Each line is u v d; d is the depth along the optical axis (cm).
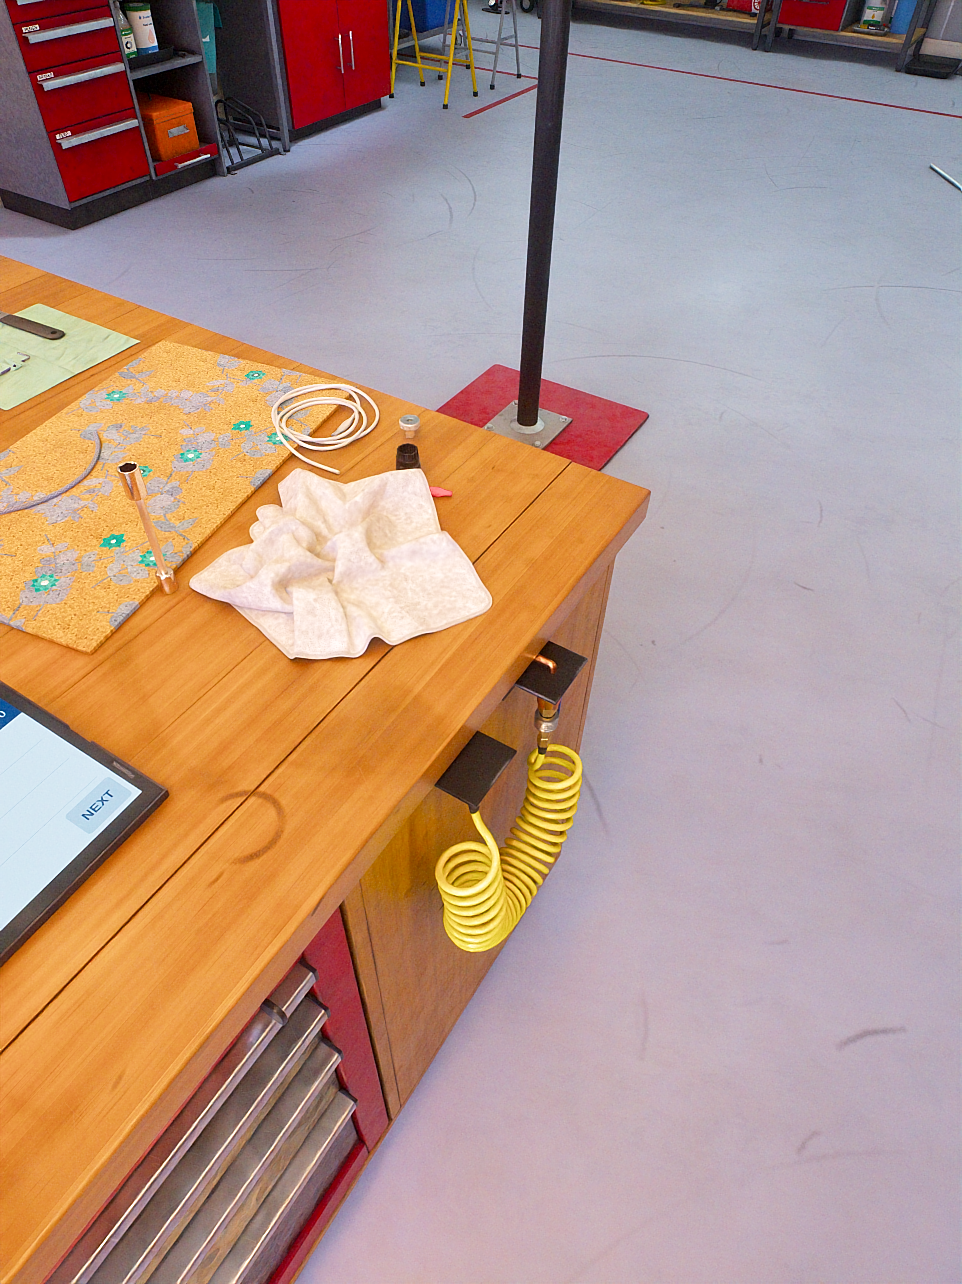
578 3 705.2
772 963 142.8
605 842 158.3
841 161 438.6
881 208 392.1
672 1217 117.5
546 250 214.0
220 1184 71.4
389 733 67.2
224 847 59.9
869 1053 133.0
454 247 352.2
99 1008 52.1
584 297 321.0
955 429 260.4
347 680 71.0
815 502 233.2
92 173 349.8
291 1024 69.6
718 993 139.1
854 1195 119.6
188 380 103.8
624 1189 119.7
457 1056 131.7
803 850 157.8
